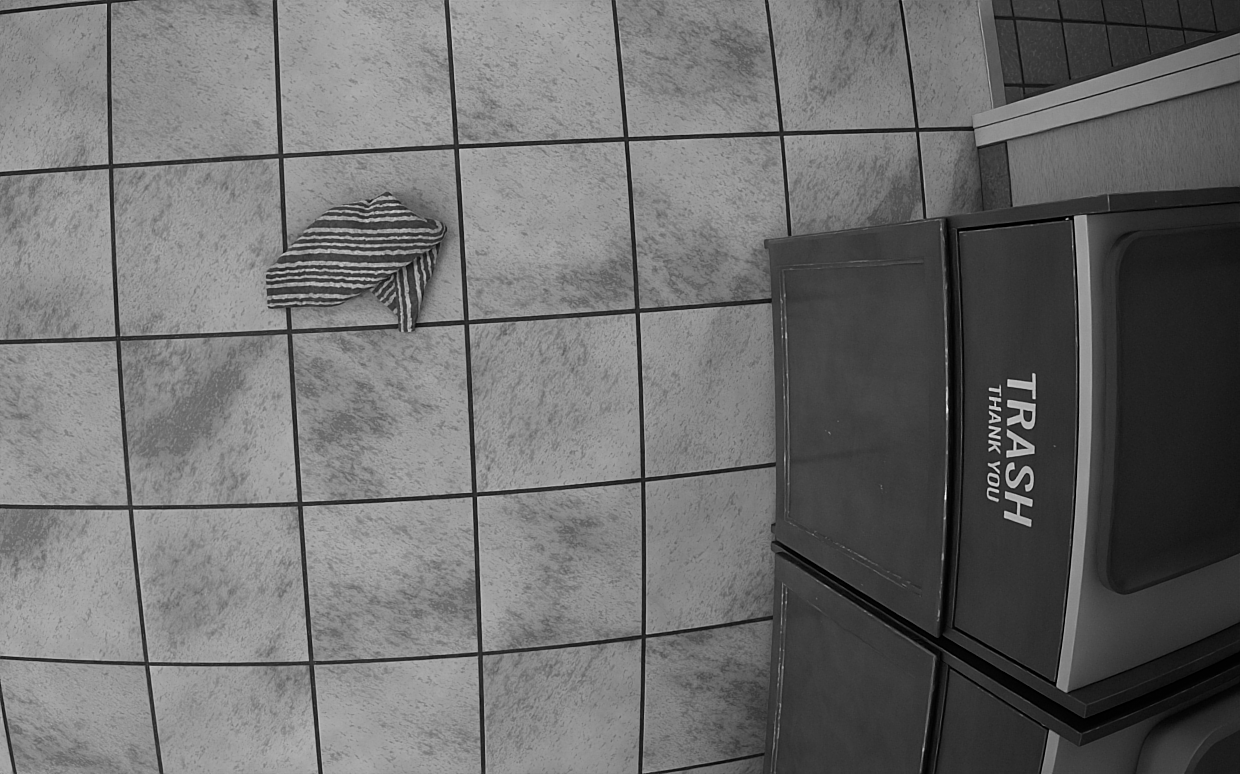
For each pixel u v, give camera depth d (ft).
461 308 6.492
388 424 6.449
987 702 3.546
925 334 4.297
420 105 6.569
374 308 6.491
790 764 5.638
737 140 6.561
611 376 6.469
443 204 6.530
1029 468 3.439
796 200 6.537
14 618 6.360
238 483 6.425
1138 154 4.713
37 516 6.405
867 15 6.616
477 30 6.597
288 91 6.571
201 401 6.456
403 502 6.420
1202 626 2.978
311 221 6.523
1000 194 6.279
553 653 6.359
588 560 6.397
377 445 6.441
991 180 6.390
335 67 6.582
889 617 4.597
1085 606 2.991
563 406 6.457
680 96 6.575
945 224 4.124
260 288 6.499
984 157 6.467
